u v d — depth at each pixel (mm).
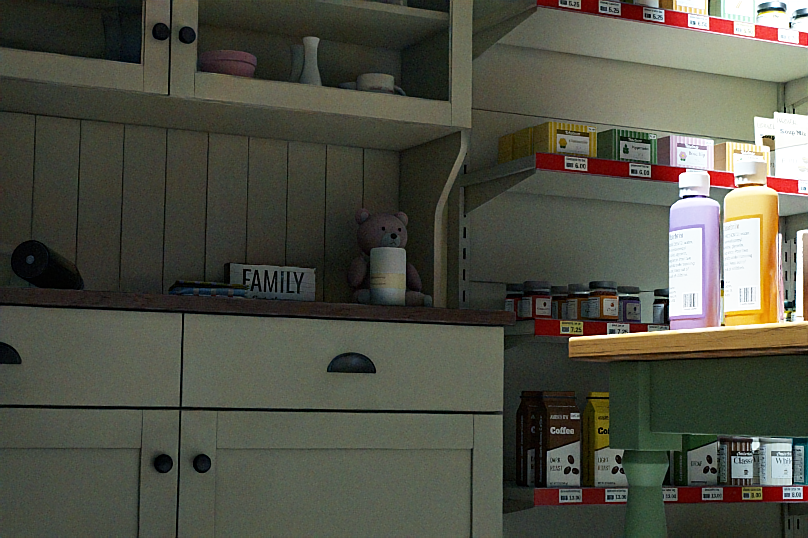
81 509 2640
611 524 3623
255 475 2790
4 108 3045
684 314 1691
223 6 3141
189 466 2726
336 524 2856
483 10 3573
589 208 3666
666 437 1682
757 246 1592
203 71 3063
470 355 3007
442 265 3528
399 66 3495
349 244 3399
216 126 3202
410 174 3420
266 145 3326
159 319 2722
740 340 1461
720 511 3772
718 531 3765
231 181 3282
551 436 3176
